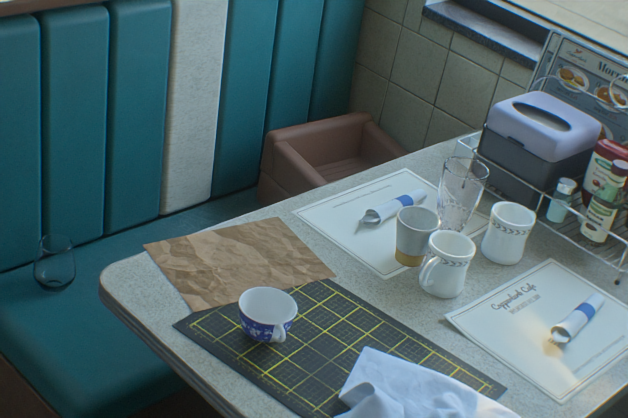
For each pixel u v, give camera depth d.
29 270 2.053
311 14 2.347
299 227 1.836
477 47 2.325
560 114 1.982
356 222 1.885
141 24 1.990
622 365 1.651
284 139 2.327
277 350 1.526
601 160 1.881
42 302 1.975
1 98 1.829
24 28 1.801
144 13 1.983
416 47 2.456
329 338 1.573
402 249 1.769
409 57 2.481
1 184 1.916
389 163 2.109
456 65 2.383
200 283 1.638
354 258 1.780
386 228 1.885
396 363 1.524
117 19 1.943
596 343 1.690
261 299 1.564
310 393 1.457
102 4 1.954
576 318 1.697
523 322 1.705
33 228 2.023
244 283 1.654
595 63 2.042
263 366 1.489
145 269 1.646
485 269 1.826
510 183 1.977
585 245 1.888
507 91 2.299
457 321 1.667
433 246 1.690
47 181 2.000
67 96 1.937
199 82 2.180
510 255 1.837
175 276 1.642
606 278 1.873
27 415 1.960
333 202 1.932
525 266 1.858
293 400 1.438
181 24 2.067
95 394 1.791
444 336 1.633
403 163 2.120
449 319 1.662
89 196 2.096
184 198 2.314
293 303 1.539
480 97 2.358
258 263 1.712
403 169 2.096
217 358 1.491
